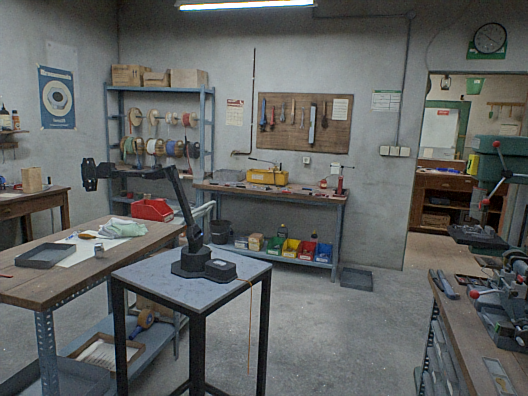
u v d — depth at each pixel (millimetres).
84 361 1890
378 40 3474
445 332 1469
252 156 4080
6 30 3003
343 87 3651
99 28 3987
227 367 2222
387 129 3606
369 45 3506
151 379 2090
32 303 1210
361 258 3939
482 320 1216
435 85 7318
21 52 3148
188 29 4012
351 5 3484
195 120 4022
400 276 3698
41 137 3428
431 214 5228
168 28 4079
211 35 3948
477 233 1839
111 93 4275
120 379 1485
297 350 2420
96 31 3950
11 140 3144
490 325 1157
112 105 4313
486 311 1261
